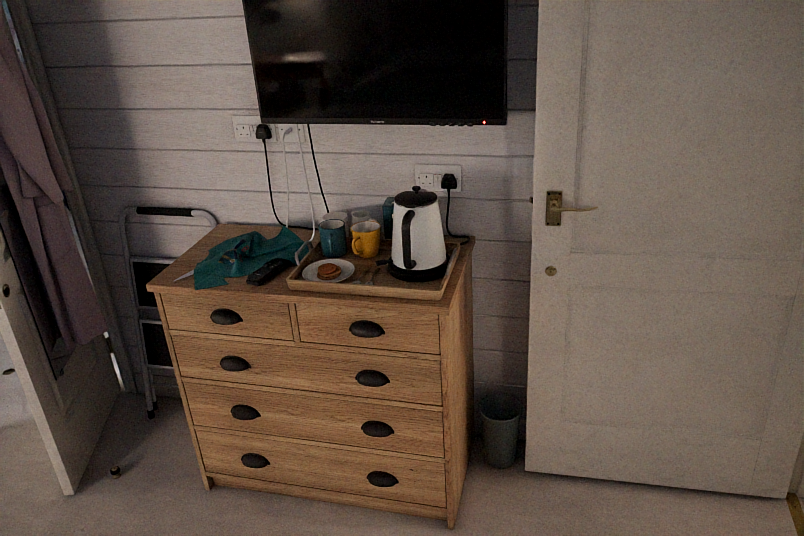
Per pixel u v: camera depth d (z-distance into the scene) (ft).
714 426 6.772
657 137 5.593
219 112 7.128
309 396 6.590
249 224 7.682
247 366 6.582
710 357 6.410
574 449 7.257
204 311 6.426
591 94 5.570
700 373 6.512
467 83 5.878
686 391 6.636
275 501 7.423
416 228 5.903
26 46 7.304
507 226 6.896
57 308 7.353
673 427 6.882
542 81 5.584
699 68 5.286
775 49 5.112
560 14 5.321
